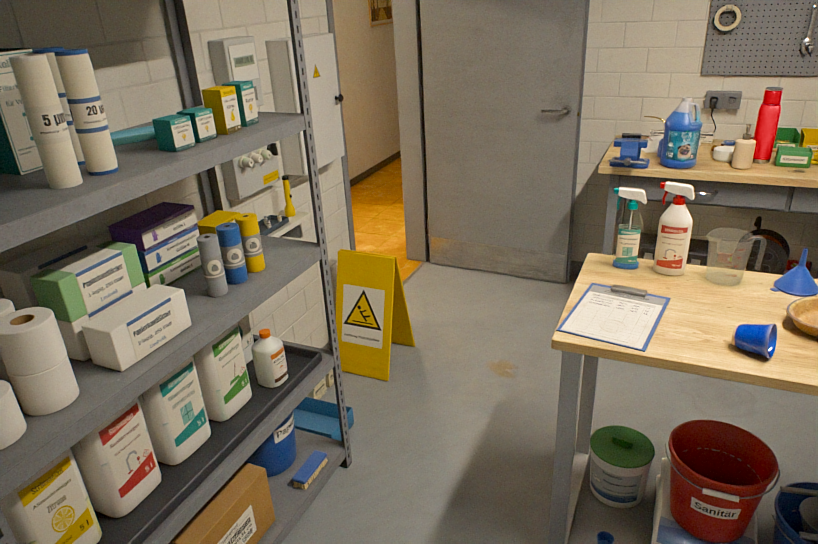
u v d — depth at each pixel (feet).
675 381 9.226
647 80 10.559
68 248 4.973
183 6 6.106
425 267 13.358
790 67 9.601
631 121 10.944
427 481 7.628
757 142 8.941
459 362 9.970
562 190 11.490
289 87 7.734
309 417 8.854
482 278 12.728
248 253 5.940
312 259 6.438
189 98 6.494
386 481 7.663
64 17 5.167
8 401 3.812
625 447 7.019
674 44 10.173
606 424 8.425
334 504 7.364
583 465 7.612
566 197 11.511
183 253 5.965
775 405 8.612
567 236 11.825
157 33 6.076
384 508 7.269
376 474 7.781
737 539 5.981
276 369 6.533
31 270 4.646
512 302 11.723
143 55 5.964
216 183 6.914
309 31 8.432
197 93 6.490
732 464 6.293
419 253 13.595
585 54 10.418
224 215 6.631
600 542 6.541
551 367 9.715
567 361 5.420
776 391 8.892
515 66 10.926
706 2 9.746
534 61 10.745
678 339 5.160
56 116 3.873
